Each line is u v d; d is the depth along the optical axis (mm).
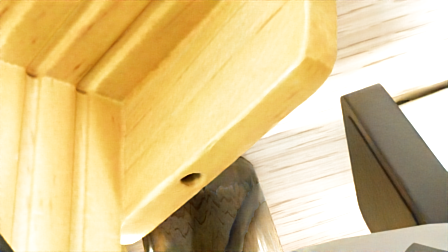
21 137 119
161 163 123
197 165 118
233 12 119
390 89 173
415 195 52
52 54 124
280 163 190
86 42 122
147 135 129
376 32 153
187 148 118
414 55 164
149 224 130
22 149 118
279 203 209
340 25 148
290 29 106
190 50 126
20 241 111
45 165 119
